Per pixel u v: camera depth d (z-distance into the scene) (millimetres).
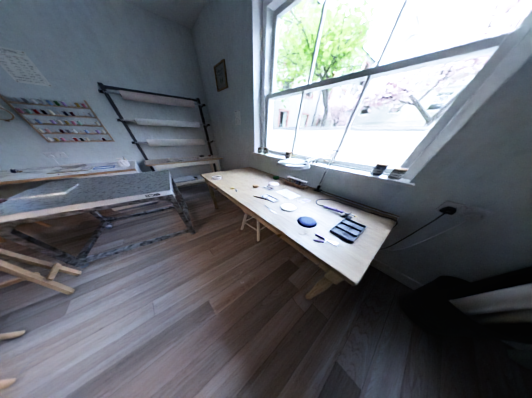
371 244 636
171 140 2050
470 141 576
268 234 1522
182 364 662
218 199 2272
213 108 2103
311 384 619
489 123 529
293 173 1428
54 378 615
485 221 637
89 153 1743
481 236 665
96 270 1086
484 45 527
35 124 1384
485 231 649
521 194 542
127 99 1588
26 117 1359
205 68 1799
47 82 1322
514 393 610
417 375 649
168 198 1094
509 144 517
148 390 593
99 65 1436
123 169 1581
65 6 1182
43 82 1311
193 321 812
